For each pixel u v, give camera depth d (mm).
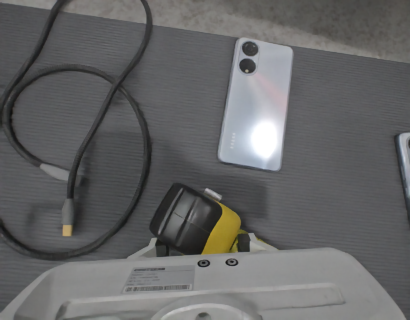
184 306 99
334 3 337
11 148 259
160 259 157
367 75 315
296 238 266
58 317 115
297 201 275
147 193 262
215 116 286
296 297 123
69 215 239
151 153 271
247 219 266
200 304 99
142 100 282
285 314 109
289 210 272
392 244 275
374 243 273
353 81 312
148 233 254
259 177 276
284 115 284
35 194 252
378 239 274
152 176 266
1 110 261
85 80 281
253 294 126
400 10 345
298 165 283
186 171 270
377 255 271
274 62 297
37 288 127
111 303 123
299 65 309
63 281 138
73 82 279
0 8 289
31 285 131
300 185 279
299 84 304
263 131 278
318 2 335
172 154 273
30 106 269
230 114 279
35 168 257
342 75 312
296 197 275
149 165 268
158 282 134
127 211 250
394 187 288
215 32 311
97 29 295
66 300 123
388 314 108
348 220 276
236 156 269
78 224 250
